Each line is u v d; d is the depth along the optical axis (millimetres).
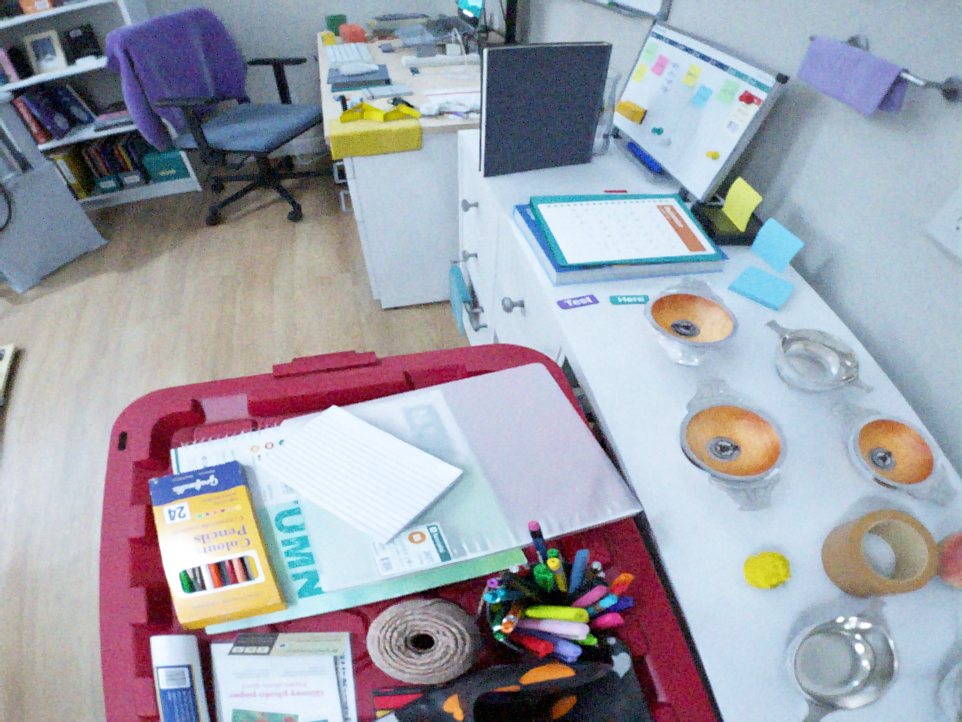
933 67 440
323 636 404
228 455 516
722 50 681
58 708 859
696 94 769
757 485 474
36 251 1732
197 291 1749
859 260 676
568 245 706
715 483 477
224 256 1877
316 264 1833
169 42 1450
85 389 1465
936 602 412
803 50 610
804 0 557
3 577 1060
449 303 1696
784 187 777
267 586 414
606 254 698
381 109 1082
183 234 1985
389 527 436
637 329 657
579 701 326
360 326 1630
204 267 1837
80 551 1128
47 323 1660
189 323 1646
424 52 1358
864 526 430
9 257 1650
